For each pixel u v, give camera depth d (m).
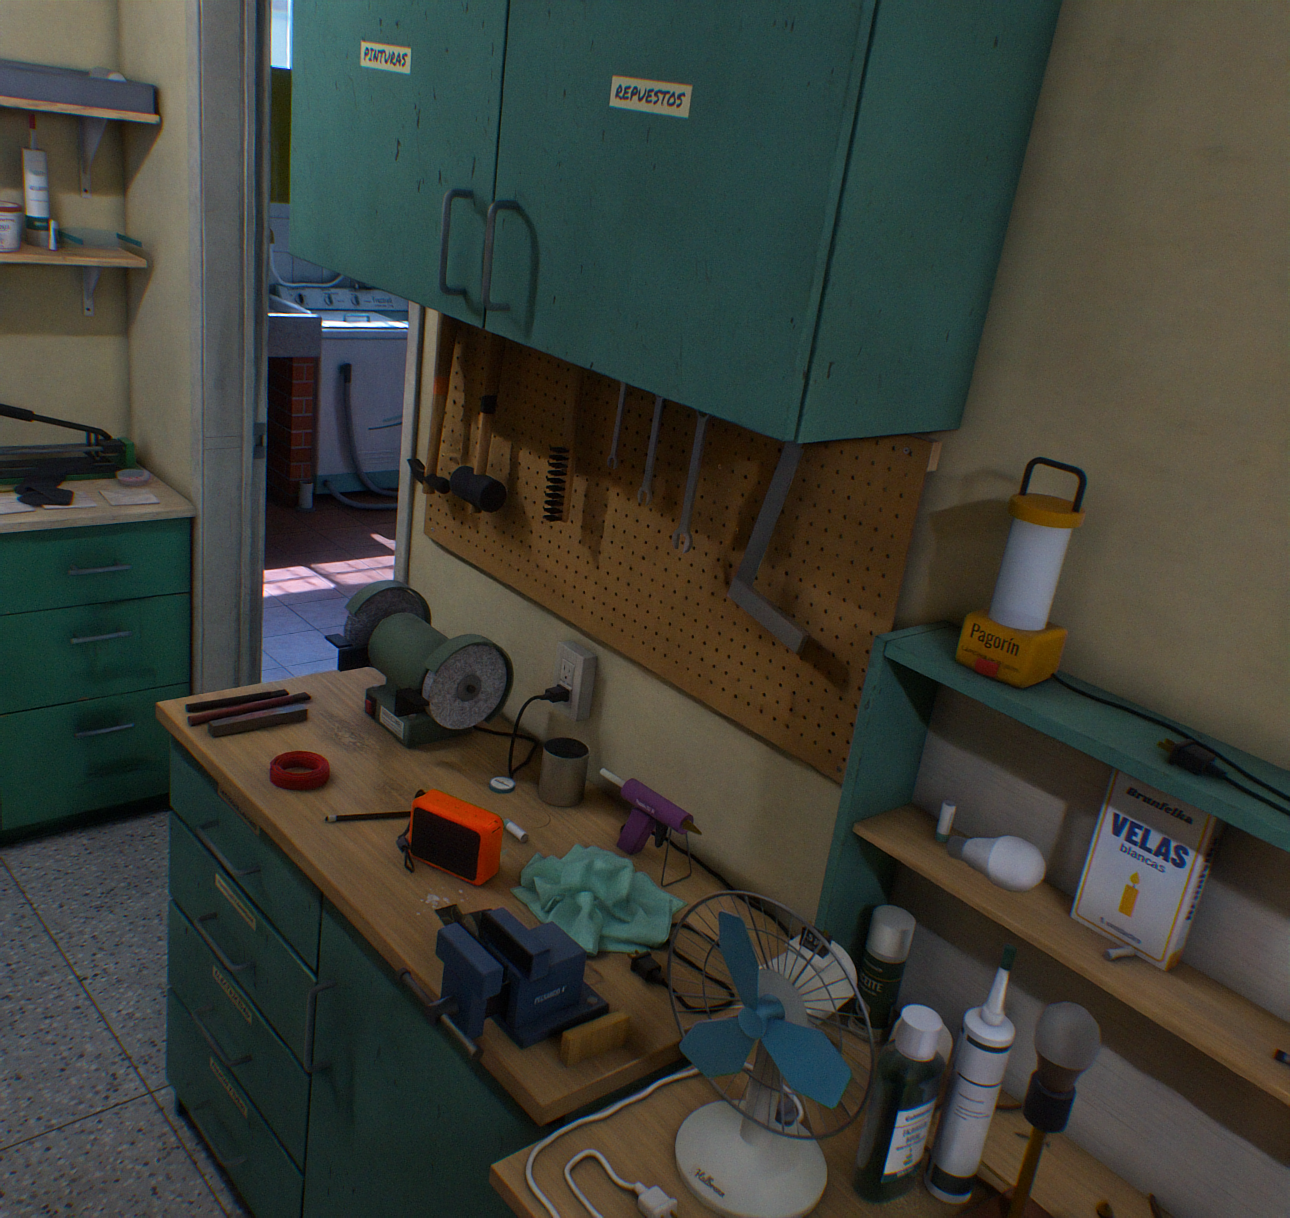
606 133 1.457
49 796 3.271
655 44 1.380
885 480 1.564
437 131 1.707
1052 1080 1.273
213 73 2.860
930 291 1.376
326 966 1.890
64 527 3.035
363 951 1.792
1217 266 1.260
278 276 6.056
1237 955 1.332
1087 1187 1.454
